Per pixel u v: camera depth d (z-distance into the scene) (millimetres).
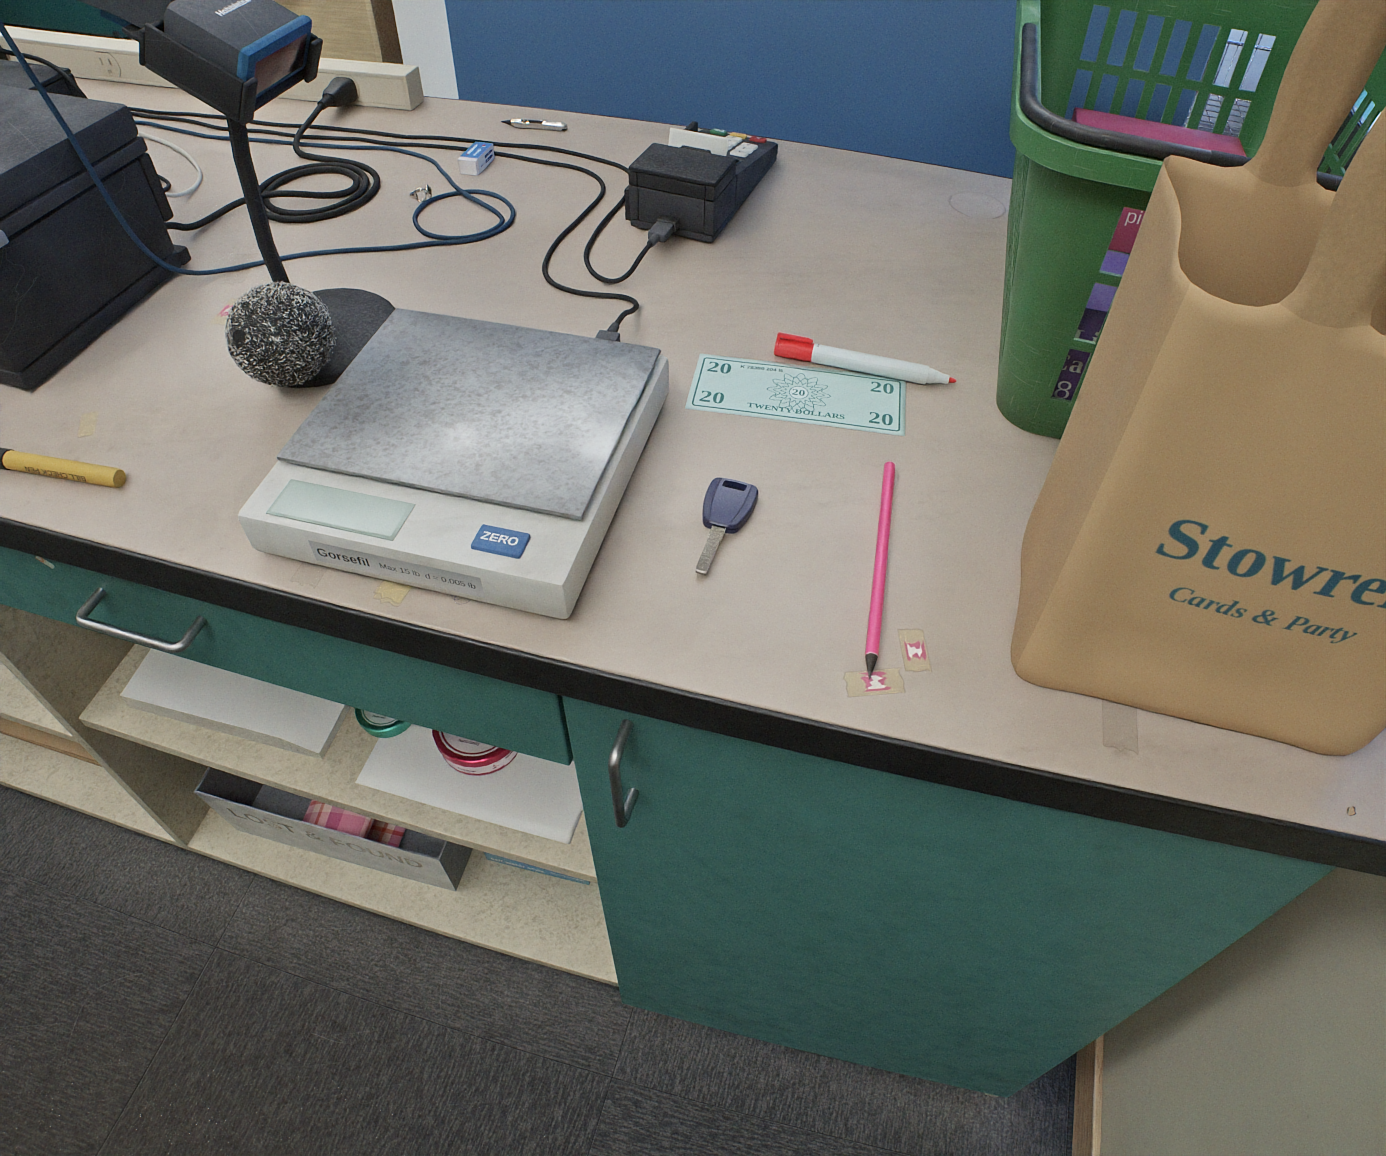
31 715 1083
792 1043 1119
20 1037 1166
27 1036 1167
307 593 543
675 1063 1202
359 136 947
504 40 1125
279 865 1246
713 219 791
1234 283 436
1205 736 501
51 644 954
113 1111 1116
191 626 651
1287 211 404
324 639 632
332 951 1275
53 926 1266
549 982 1266
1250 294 438
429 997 1242
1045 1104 1177
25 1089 1126
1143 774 485
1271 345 333
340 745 1009
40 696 956
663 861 769
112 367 679
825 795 617
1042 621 480
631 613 544
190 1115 1119
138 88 1033
